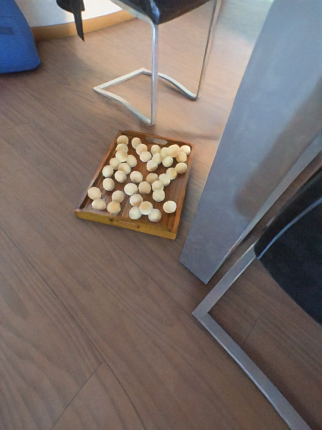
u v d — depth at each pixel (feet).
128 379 1.890
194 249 2.080
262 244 1.058
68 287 2.274
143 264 2.447
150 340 2.043
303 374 2.013
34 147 3.446
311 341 2.143
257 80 0.925
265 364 2.010
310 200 0.781
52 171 3.183
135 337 2.051
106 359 1.954
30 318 2.110
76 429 1.767
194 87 4.786
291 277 0.981
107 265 2.422
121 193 2.772
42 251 2.483
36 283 2.285
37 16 5.239
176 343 2.041
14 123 3.737
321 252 0.818
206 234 1.797
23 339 2.024
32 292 2.236
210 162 3.470
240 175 1.235
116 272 2.382
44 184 3.037
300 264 0.912
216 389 1.894
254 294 2.329
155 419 1.791
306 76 0.831
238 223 1.466
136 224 2.696
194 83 4.883
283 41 0.829
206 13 7.052
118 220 2.717
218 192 1.427
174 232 2.544
